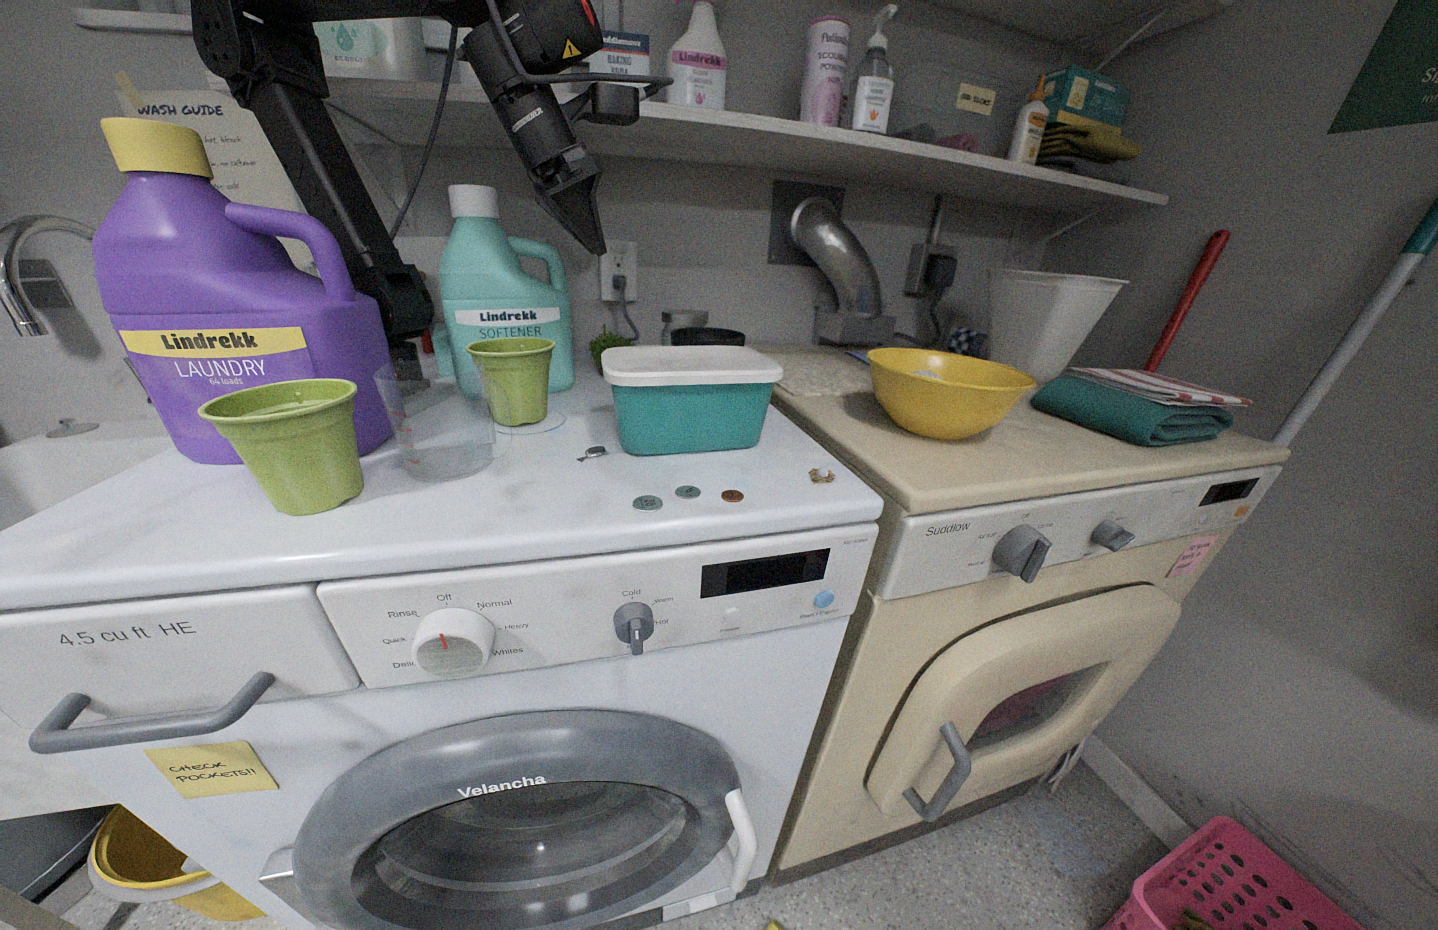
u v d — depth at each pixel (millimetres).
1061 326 696
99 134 573
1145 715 915
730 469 395
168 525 275
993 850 870
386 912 419
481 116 543
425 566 280
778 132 586
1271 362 692
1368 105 556
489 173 734
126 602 243
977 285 1079
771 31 733
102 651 246
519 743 343
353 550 266
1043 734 672
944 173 744
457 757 331
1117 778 964
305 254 714
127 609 240
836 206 902
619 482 364
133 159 272
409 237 731
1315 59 598
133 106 570
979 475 404
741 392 395
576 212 405
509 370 428
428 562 279
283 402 313
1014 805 953
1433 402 531
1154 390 497
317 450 281
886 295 1031
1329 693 641
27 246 604
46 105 543
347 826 321
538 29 309
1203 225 763
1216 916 752
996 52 833
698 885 680
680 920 762
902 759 545
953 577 429
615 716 387
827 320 961
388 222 728
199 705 282
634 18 680
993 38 819
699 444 415
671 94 628
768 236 904
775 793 575
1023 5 736
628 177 792
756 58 748
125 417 747
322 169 390
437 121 446
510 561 296
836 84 658
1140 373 605
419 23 539
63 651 239
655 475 378
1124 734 958
